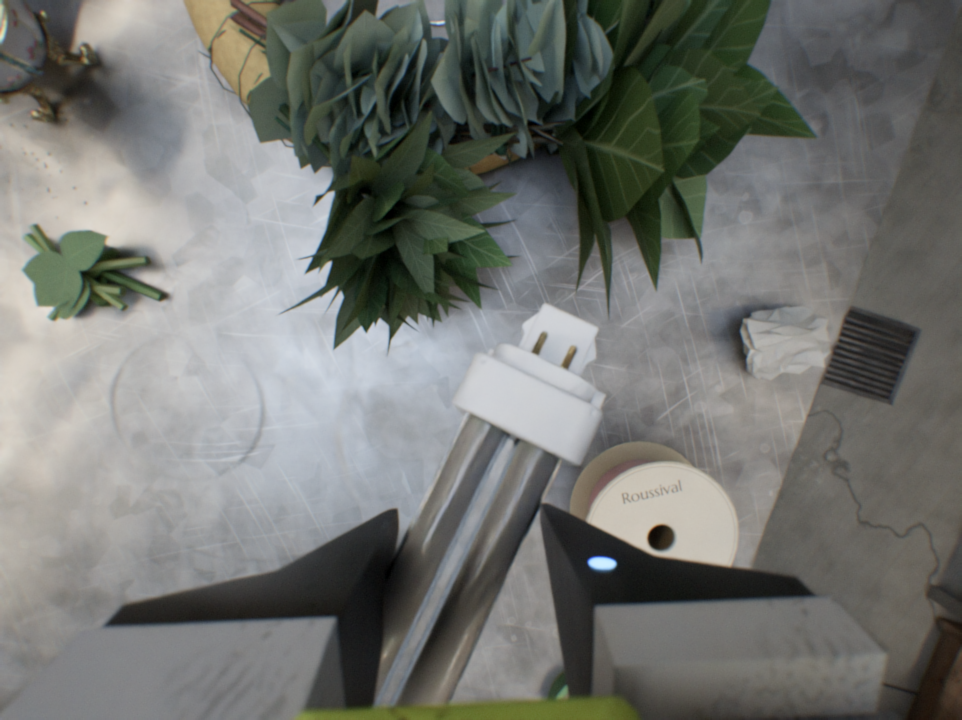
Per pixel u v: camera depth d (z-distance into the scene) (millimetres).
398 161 223
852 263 321
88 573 331
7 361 316
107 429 322
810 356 296
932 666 1325
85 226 309
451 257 242
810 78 309
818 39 307
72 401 320
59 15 296
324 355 320
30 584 331
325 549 108
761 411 330
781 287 322
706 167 229
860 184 316
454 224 216
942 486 1286
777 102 208
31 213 307
